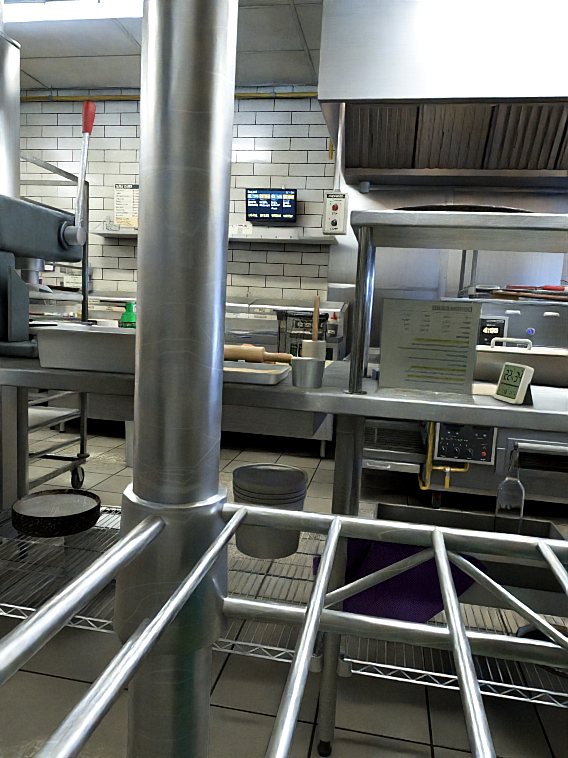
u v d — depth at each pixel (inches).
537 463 122.51
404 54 106.22
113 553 5.03
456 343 49.44
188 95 5.58
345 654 53.34
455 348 49.60
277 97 182.80
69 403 172.51
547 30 101.43
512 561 68.69
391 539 6.08
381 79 107.45
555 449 113.17
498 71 103.62
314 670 52.70
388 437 150.84
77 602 4.32
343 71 108.54
